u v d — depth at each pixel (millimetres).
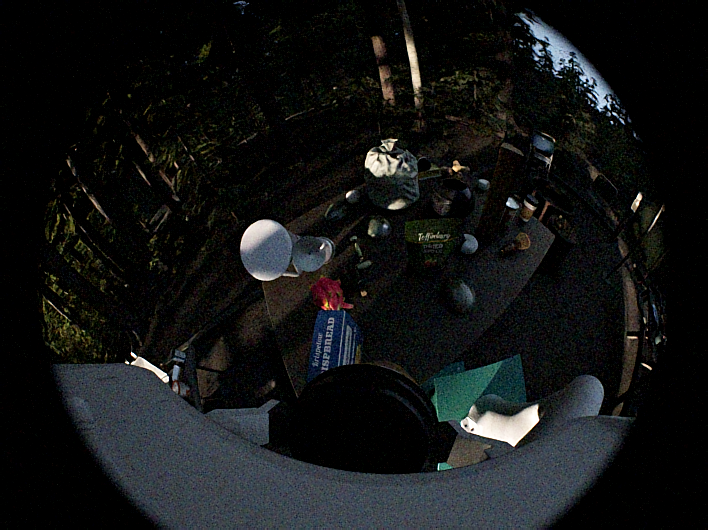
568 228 835
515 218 518
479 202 600
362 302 502
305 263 449
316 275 589
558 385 653
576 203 1397
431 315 436
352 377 60
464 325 398
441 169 696
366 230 628
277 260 444
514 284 405
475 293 431
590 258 963
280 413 62
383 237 604
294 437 51
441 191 513
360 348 408
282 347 482
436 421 52
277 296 583
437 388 456
